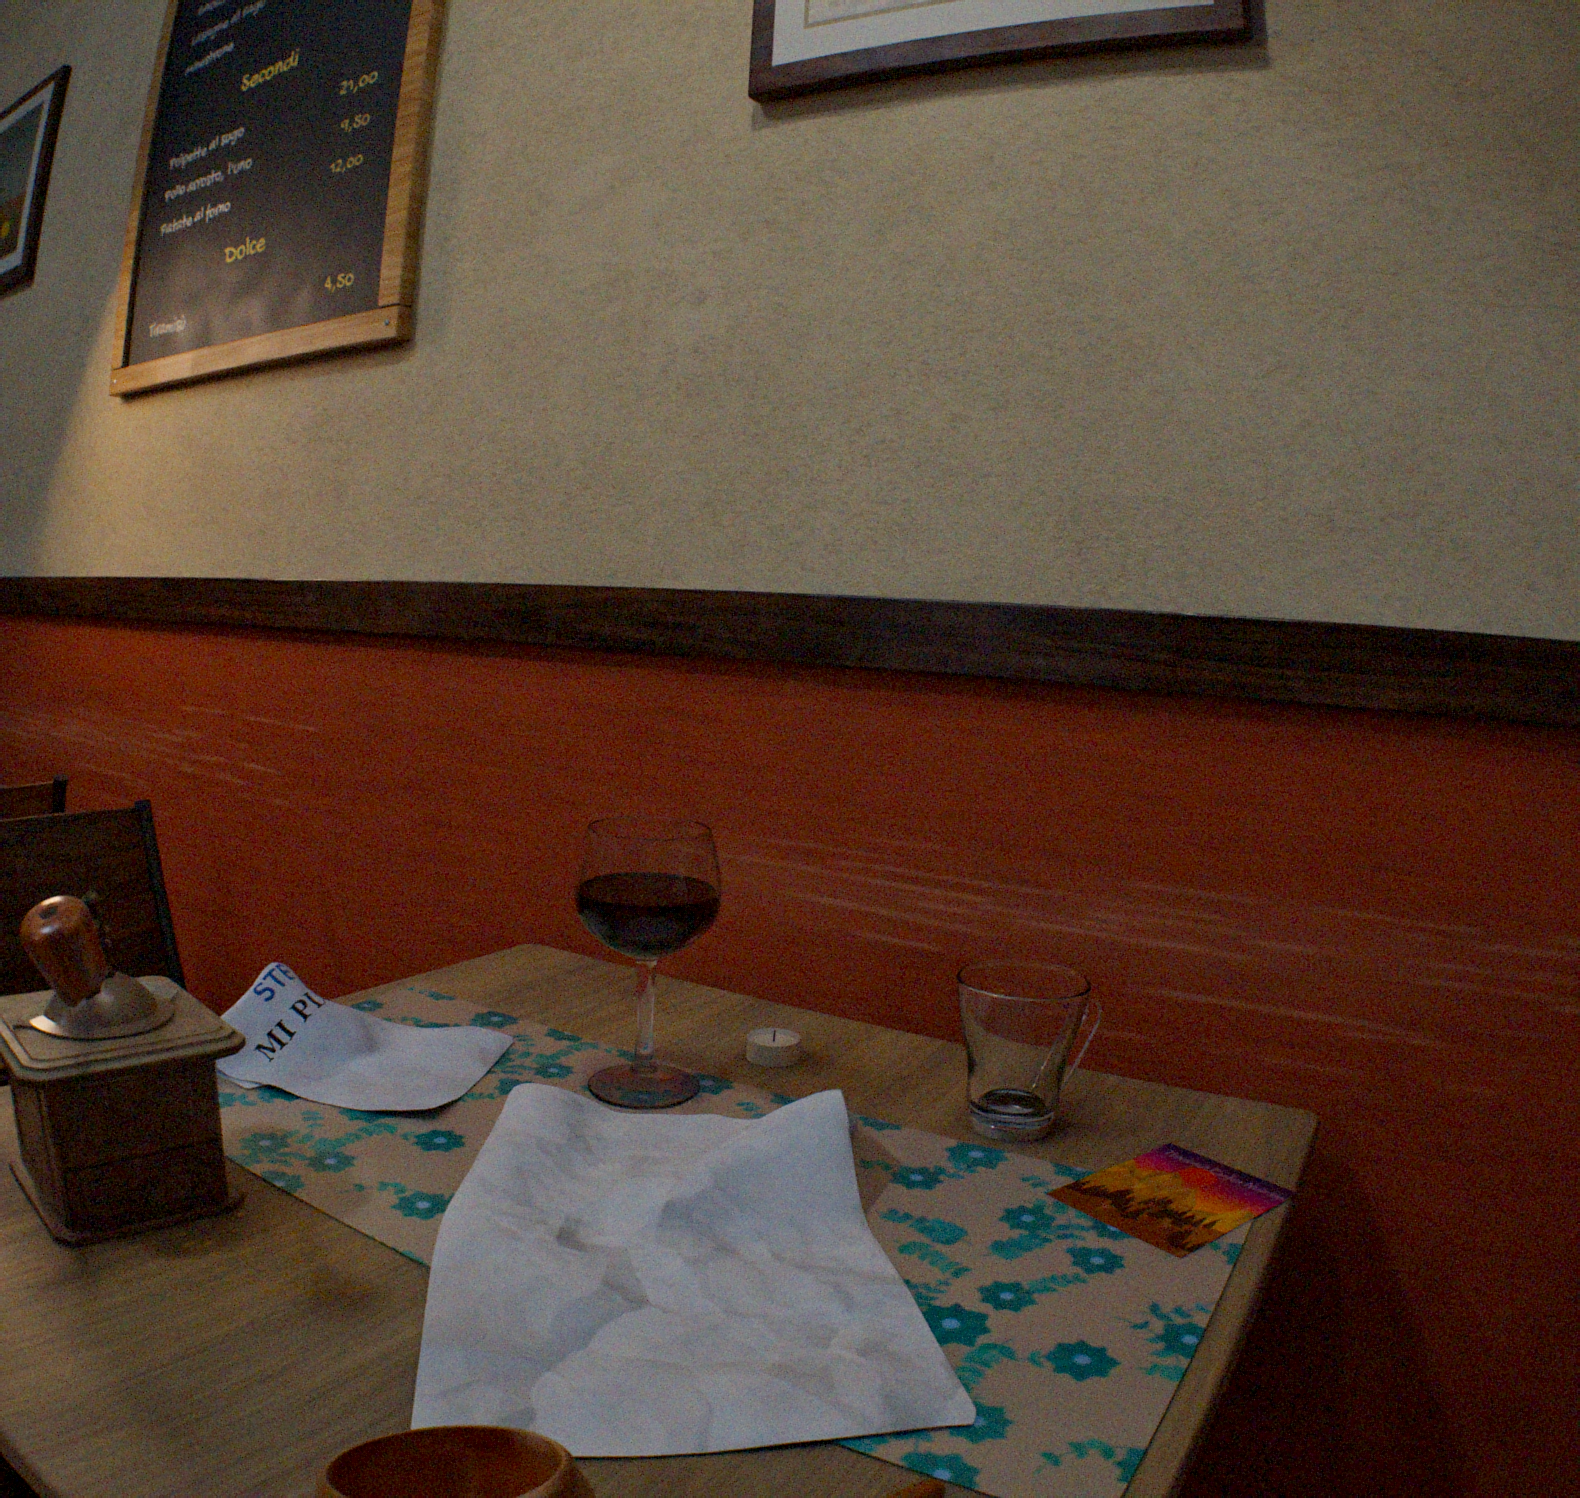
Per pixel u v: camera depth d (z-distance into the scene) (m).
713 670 1.024
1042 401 0.866
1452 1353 0.737
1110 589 0.850
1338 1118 0.783
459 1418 0.413
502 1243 0.544
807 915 0.992
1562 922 0.701
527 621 1.108
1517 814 0.716
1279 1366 0.806
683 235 1.015
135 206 1.442
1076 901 0.876
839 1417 0.433
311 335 1.241
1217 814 0.820
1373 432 0.749
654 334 1.036
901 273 0.915
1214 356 0.800
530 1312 0.493
